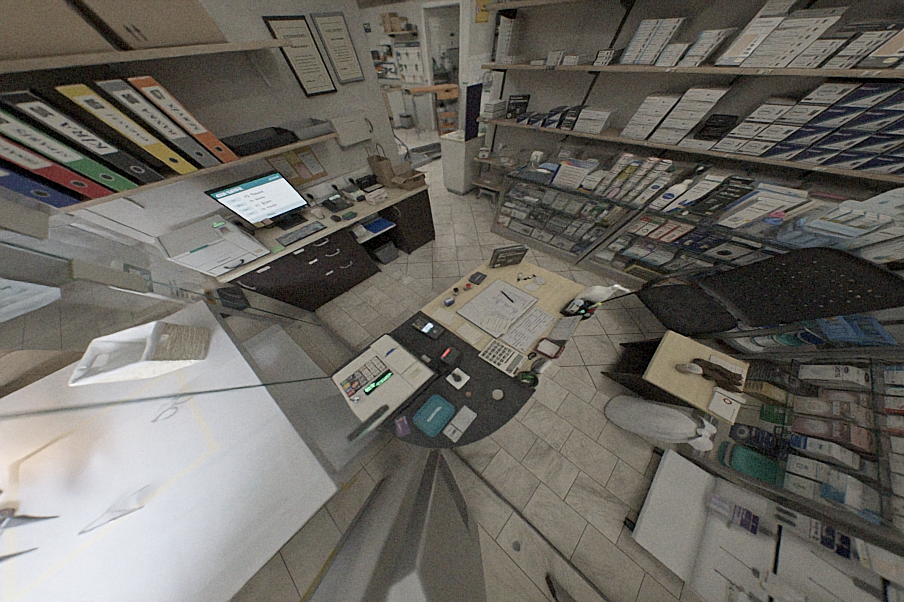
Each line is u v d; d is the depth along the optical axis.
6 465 0.724
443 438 0.759
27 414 0.825
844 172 1.121
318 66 1.079
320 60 1.069
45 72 0.686
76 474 0.699
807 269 1.015
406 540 0.633
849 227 0.959
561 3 1.324
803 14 0.953
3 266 2.020
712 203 1.201
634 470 1.168
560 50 1.437
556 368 1.529
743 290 1.238
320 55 1.057
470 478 1.182
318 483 0.654
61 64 0.589
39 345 1.876
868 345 1.036
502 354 0.920
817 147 1.118
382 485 1.096
